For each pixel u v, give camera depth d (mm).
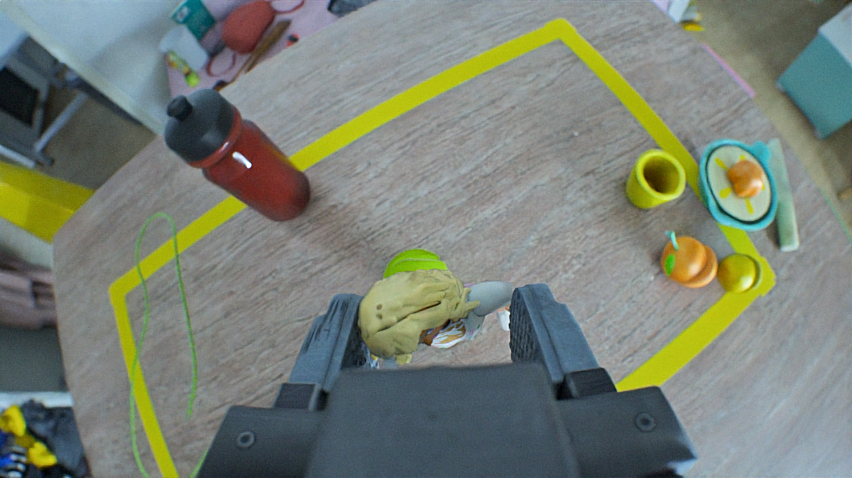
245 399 372
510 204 402
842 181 1173
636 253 368
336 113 468
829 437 259
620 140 408
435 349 366
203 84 1014
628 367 335
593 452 54
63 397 730
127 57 1072
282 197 369
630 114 417
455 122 441
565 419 61
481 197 408
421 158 431
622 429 57
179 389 383
